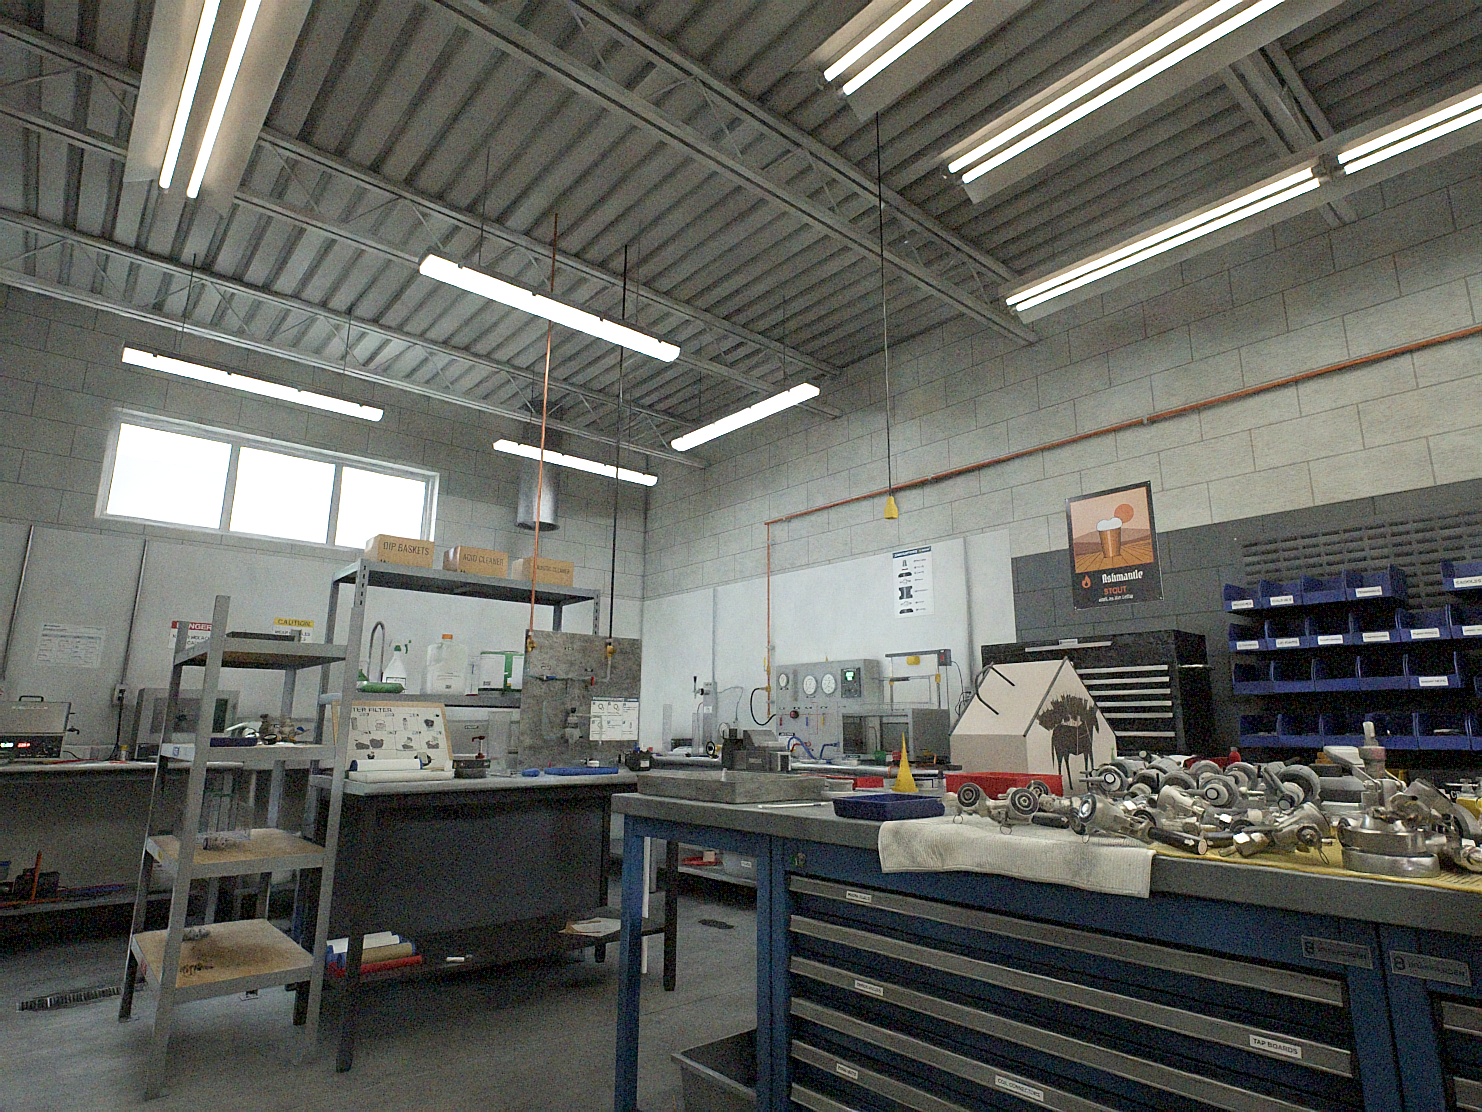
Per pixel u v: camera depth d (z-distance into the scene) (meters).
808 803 1.857
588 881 3.908
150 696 4.547
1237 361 3.812
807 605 5.724
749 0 2.878
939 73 3.240
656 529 7.314
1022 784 1.778
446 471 6.307
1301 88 3.212
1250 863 1.025
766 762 2.333
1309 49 3.074
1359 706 3.259
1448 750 3.053
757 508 6.293
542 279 4.669
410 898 3.375
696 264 4.512
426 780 2.902
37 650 4.574
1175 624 3.852
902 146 3.594
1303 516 3.519
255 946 2.987
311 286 4.754
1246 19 2.142
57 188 3.898
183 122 2.525
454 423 6.412
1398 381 3.333
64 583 4.698
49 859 4.470
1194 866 1.057
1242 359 3.796
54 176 3.813
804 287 4.742
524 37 2.616
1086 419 4.342
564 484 6.977
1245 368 3.781
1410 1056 0.893
